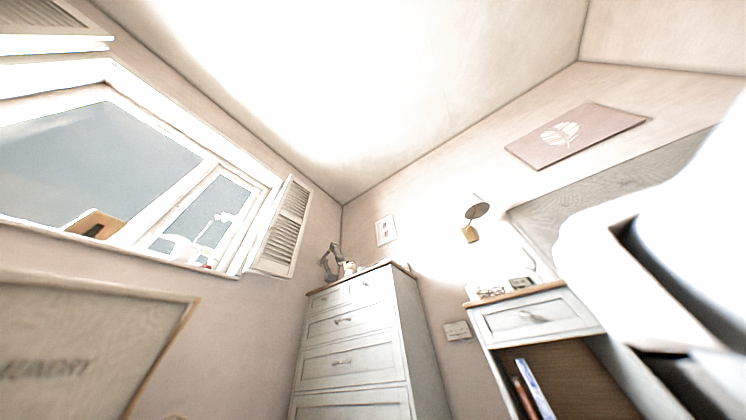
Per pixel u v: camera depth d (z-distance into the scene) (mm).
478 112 1927
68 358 411
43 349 396
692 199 247
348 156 2156
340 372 918
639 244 347
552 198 1095
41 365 386
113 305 491
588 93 1420
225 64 1428
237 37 1325
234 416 863
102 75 1102
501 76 1696
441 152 2090
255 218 1610
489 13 1371
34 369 379
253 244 1290
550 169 1273
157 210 1086
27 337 390
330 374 943
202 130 1417
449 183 1756
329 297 1259
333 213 2467
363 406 776
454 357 1018
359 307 1058
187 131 1410
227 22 1266
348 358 934
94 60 1000
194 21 1246
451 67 1602
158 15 1210
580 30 1505
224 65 1432
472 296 906
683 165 847
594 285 407
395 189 2220
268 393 1010
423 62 1554
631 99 1214
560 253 494
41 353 392
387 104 1773
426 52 1505
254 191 1780
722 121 860
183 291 908
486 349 698
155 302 553
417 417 660
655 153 934
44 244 660
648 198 359
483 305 779
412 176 2163
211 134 1446
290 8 1248
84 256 717
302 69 1502
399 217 1906
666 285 318
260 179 1813
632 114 1162
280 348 1163
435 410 785
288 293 1381
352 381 852
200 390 812
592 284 412
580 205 992
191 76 1461
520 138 1529
